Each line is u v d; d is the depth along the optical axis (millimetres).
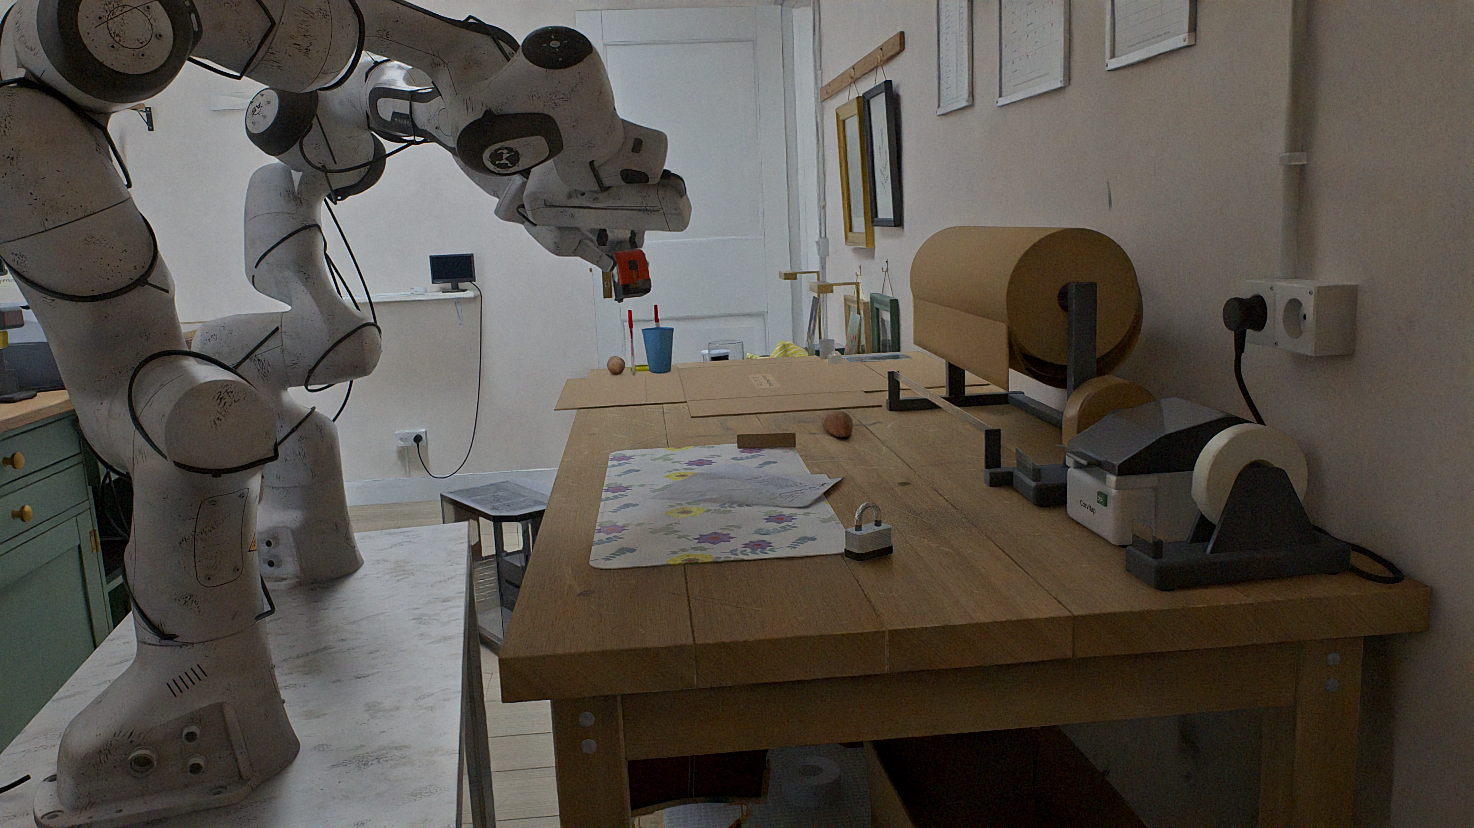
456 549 1757
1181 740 1474
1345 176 1063
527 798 2435
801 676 933
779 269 4963
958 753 1432
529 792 2461
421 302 5002
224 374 955
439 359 5054
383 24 1143
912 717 993
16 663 2114
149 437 921
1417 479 989
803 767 1820
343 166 1685
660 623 968
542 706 2897
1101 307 1394
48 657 2226
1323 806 1038
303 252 1636
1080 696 1003
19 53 896
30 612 2172
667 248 4887
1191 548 1016
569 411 5147
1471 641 934
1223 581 992
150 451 926
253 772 1025
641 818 1760
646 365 2635
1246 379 1261
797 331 5070
